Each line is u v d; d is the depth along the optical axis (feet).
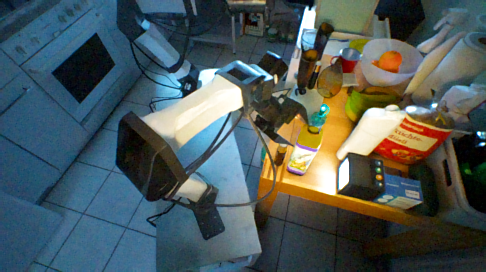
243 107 1.512
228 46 7.536
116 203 4.676
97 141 5.511
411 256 3.256
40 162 4.265
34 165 4.171
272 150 2.522
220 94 1.274
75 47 4.407
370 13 4.277
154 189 1.162
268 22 2.071
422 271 2.979
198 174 1.915
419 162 2.430
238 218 2.287
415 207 2.076
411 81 2.817
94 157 5.269
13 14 3.435
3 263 3.614
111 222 4.474
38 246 4.131
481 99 1.855
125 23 2.143
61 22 4.046
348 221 4.454
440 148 2.225
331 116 2.780
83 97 4.911
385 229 4.367
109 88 5.741
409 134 2.074
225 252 2.119
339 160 2.449
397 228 3.727
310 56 2.617
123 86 5.922
